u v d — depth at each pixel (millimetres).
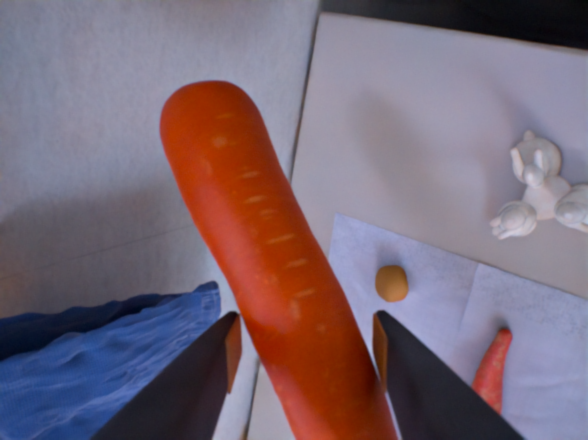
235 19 288
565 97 253
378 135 331
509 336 294
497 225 264
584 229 235
